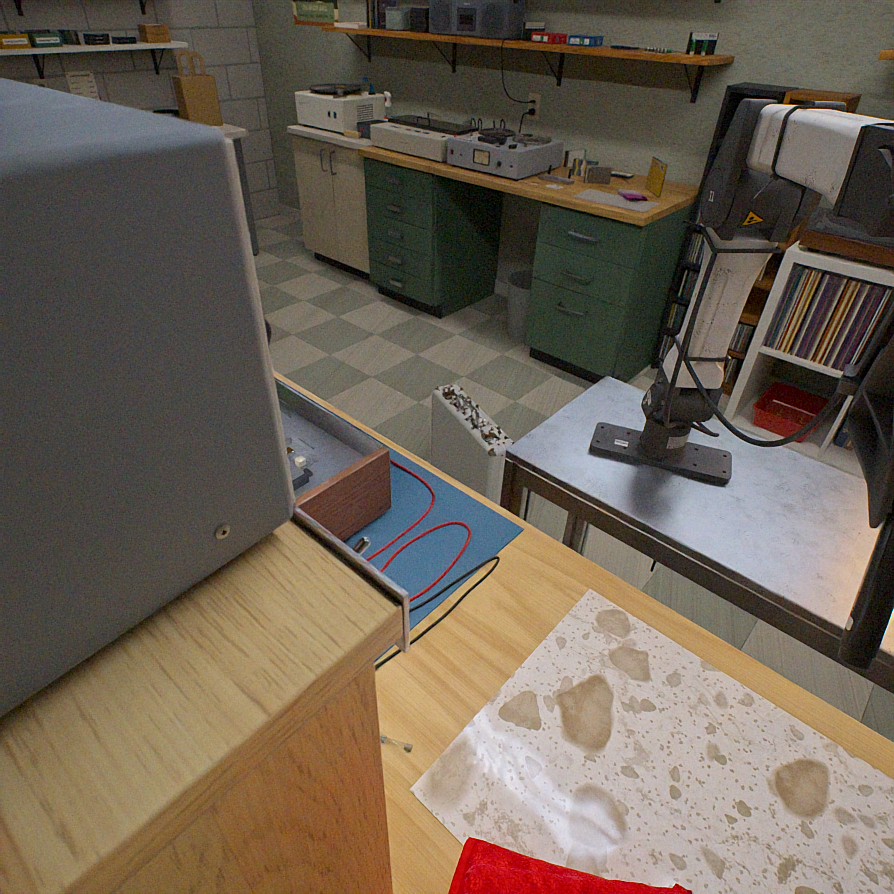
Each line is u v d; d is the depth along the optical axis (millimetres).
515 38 2716
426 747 543
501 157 2530
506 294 3535
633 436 910
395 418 2522
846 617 664
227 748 176
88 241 139
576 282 2521
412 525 759
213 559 212
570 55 2686
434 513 782
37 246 131
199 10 3690
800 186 602
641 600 680
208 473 195
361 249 3496
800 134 508
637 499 812
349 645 204
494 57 2935
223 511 207
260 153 4377
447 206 2944
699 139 2485
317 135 3282
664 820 498
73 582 172
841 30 2043
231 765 179
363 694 225
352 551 233
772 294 2159
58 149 129
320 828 249
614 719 566
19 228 127
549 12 2665
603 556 1931
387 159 2899
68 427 153
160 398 170
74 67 3350
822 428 2471
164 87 3728
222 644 203
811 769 534
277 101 4159
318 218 3639
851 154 424
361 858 304
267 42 3965
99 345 150
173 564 199
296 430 789
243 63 4020
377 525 762
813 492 831
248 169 4362
